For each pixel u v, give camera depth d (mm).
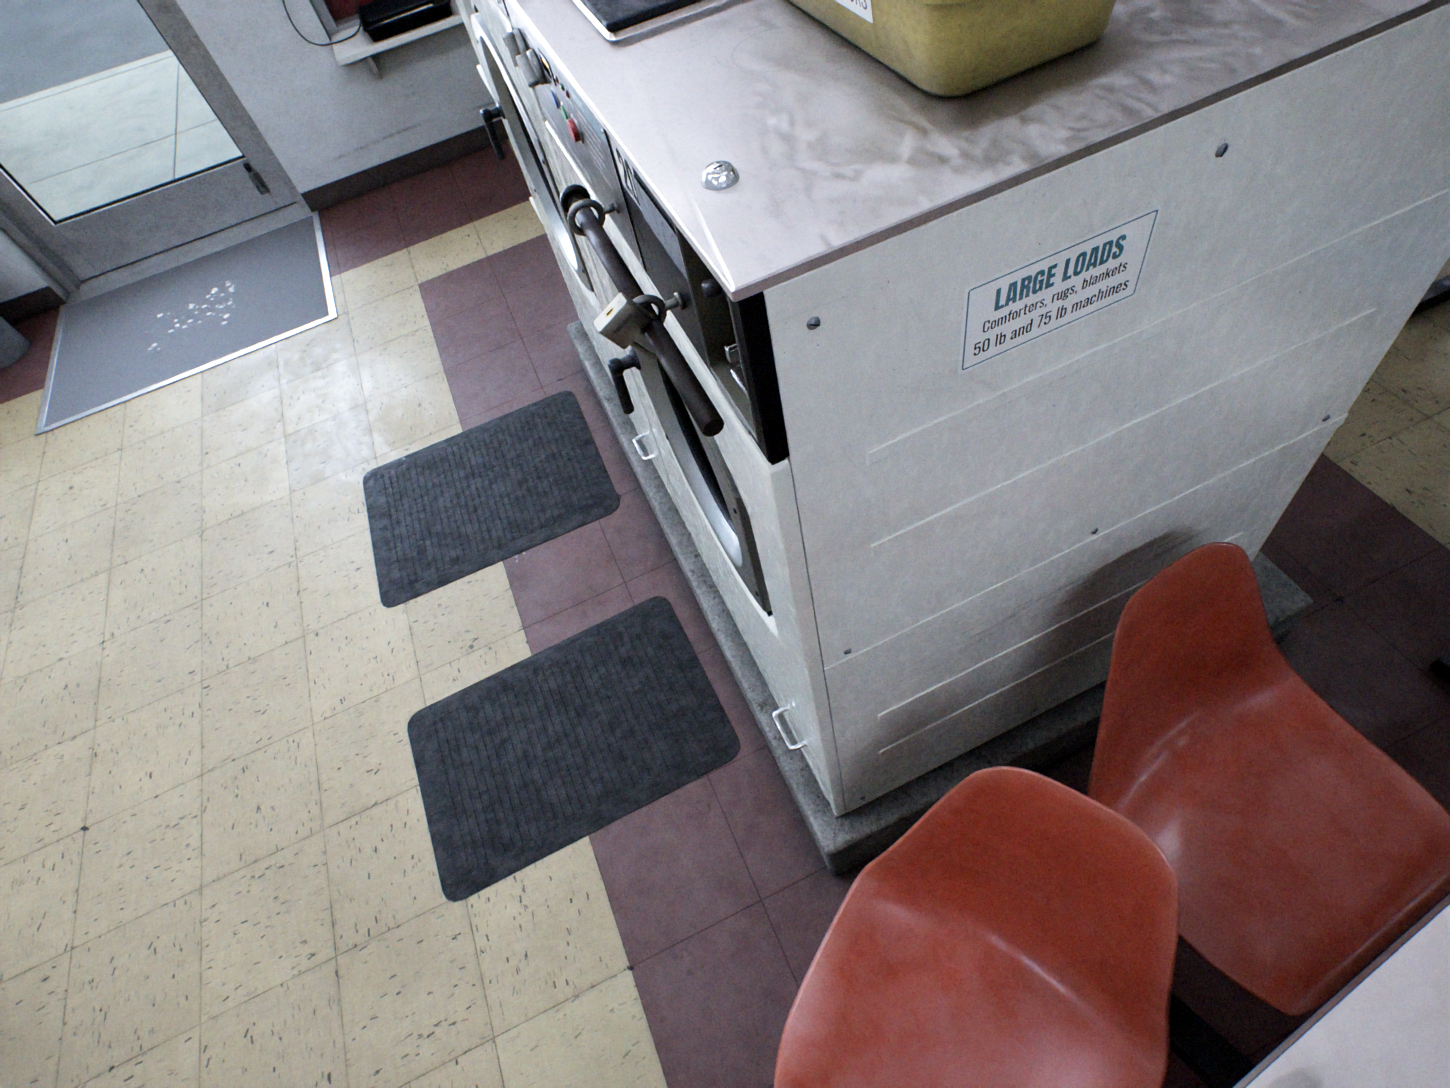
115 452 2985
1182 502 1181
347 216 3759
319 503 2652
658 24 879
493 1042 1639
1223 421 1053
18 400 3286
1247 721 1350
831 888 1712
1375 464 2111
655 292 933
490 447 2669
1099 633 1452
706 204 654
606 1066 1583
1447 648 1805
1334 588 1929
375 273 3428
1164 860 932
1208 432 1058
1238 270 824
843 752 1349
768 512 837
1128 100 647
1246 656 1328
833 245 595
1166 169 676
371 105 3622
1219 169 703
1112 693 1164
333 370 3070
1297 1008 1106
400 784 2011
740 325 619
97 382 3267
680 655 2098
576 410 2714
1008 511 988
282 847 1961
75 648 2446
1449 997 870
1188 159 679
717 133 719
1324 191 788
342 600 2392
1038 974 1180
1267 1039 1450
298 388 3038
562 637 2194
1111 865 990
